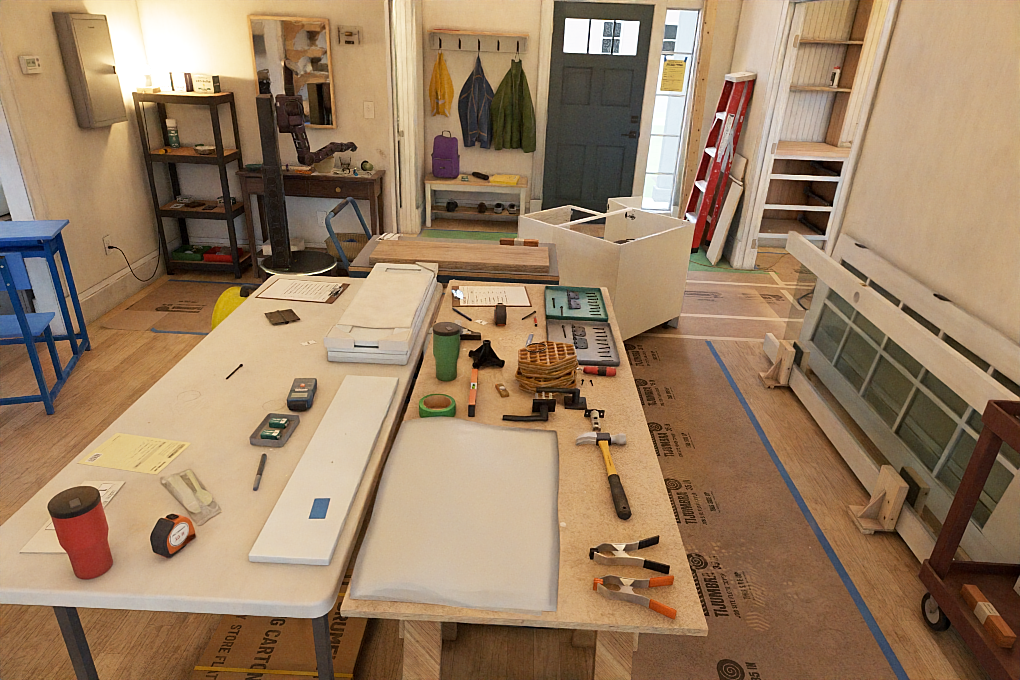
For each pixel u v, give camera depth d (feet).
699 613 4.139
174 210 15.737
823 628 7.275
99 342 12.918
